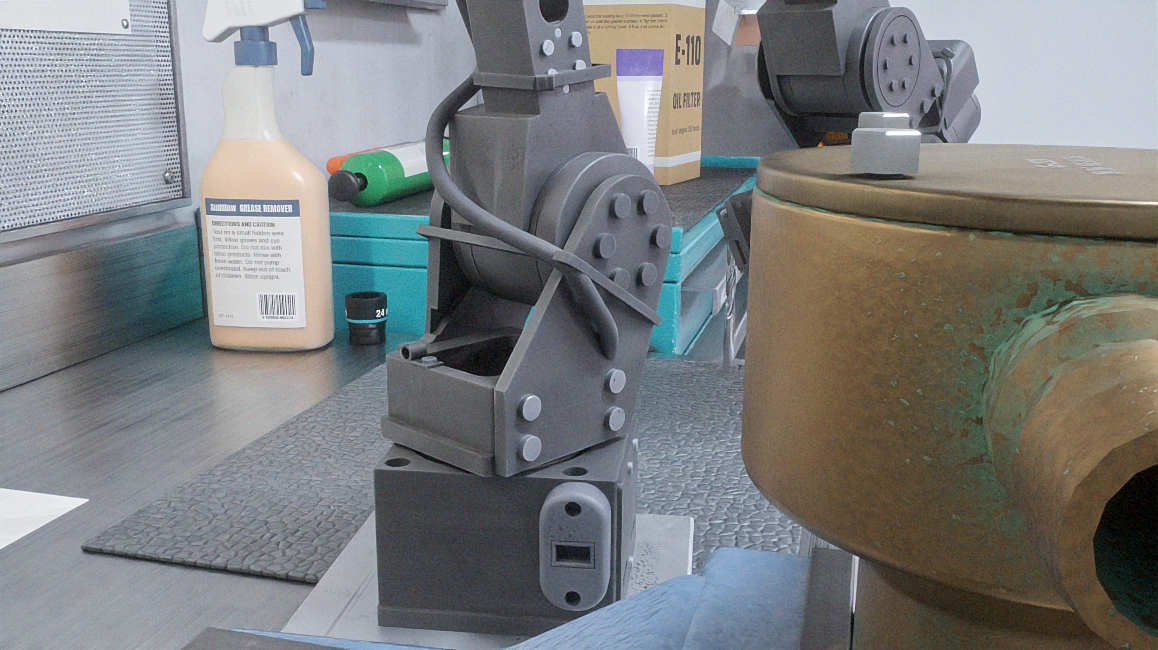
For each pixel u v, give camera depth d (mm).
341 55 1258
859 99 574
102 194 854
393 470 411
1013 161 152
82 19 818
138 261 905
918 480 124
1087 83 1457
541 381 401
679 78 1336
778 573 214
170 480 610
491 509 409
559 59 414
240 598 476
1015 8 1459
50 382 795
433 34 1513
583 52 423
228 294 870
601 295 418
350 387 777
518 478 405
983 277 115
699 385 787
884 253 122
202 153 1009
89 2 824
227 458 636
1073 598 83
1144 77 1438
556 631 223
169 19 919
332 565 476
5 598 475
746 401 157
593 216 407
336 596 448
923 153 165
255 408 738
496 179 422
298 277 864
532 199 415
